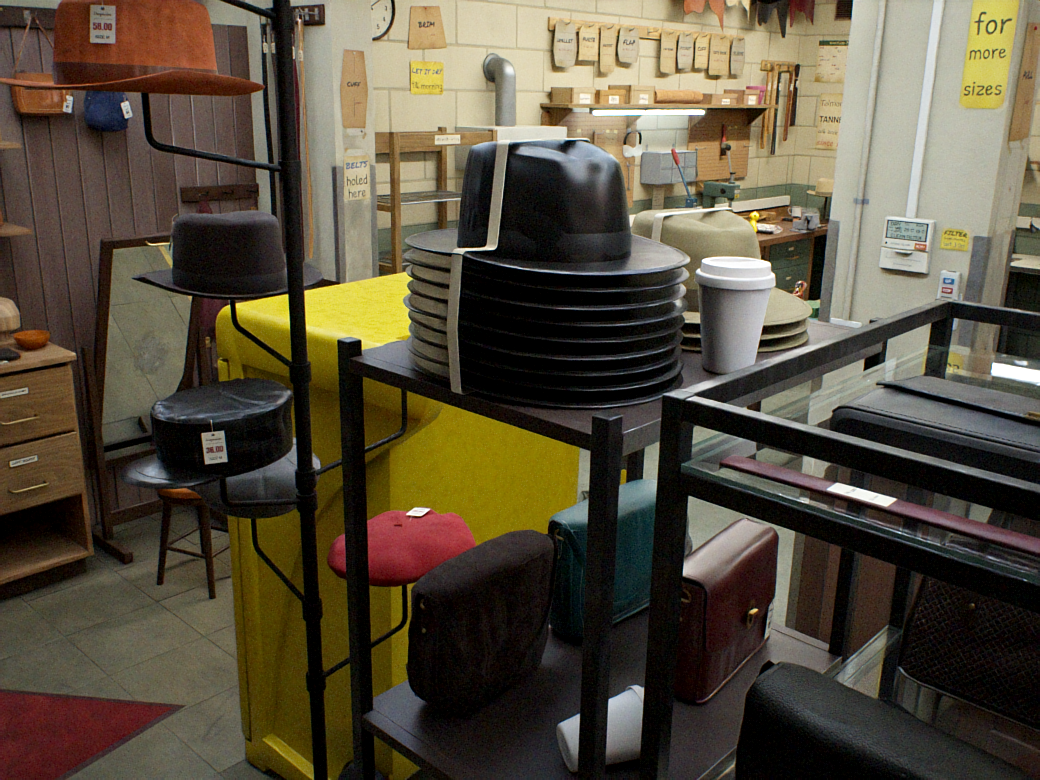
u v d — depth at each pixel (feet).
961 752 2.747
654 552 2.954
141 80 3.845
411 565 5.483
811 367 3.346
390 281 8.738
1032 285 22.417
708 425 2.736
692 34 21.192
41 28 11.640
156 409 4.581
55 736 9.274
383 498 7.155
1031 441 2.589
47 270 12.528
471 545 5.800
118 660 10.541
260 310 7.529
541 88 18.363
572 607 4.851
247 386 4.872
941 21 7.512
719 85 22.591
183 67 4.120
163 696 9.939
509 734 4.237
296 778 8.522
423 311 3.483
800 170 25.711
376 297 8.100
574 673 4.690
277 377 7.504
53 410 11.491
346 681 7.942
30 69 11.879
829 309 8.632
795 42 24.623
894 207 8.064
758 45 23.427
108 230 12.988
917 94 7.758
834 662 4.811
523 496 8.620
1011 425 2.726
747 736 3.068
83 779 8.735
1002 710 3.906
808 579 9.346
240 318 7.542
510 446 8.299
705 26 21.712
